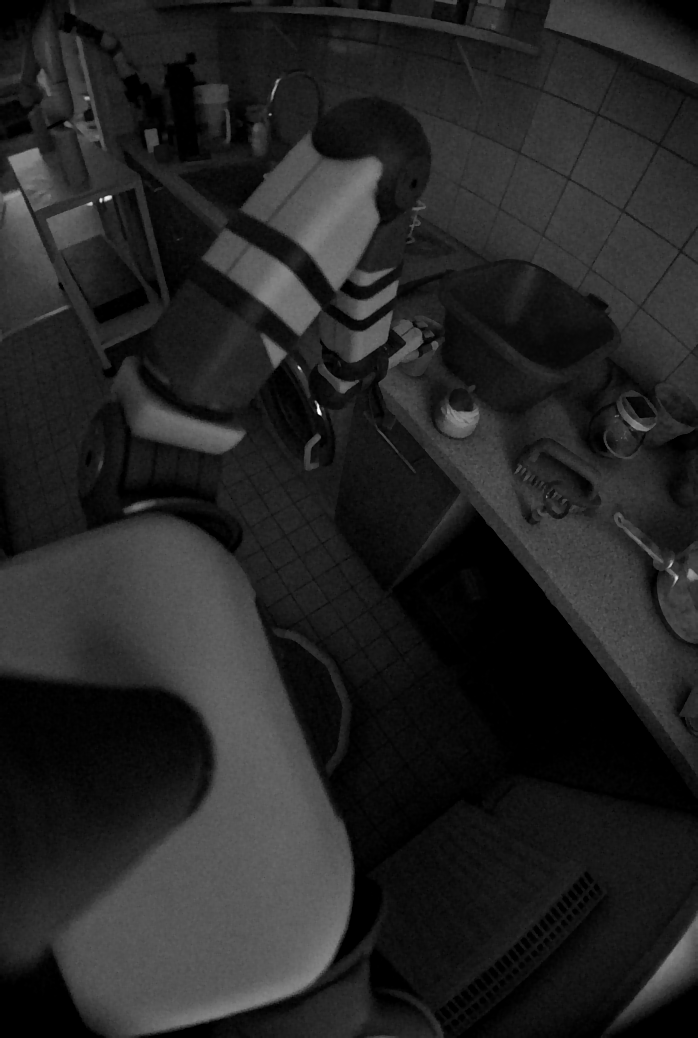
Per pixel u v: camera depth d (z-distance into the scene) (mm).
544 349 807
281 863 146
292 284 234
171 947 117
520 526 596
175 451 278
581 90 543
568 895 460
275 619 1361
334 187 208
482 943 455
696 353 658
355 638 1358
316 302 267
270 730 184
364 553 1305
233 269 229
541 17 493
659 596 541
